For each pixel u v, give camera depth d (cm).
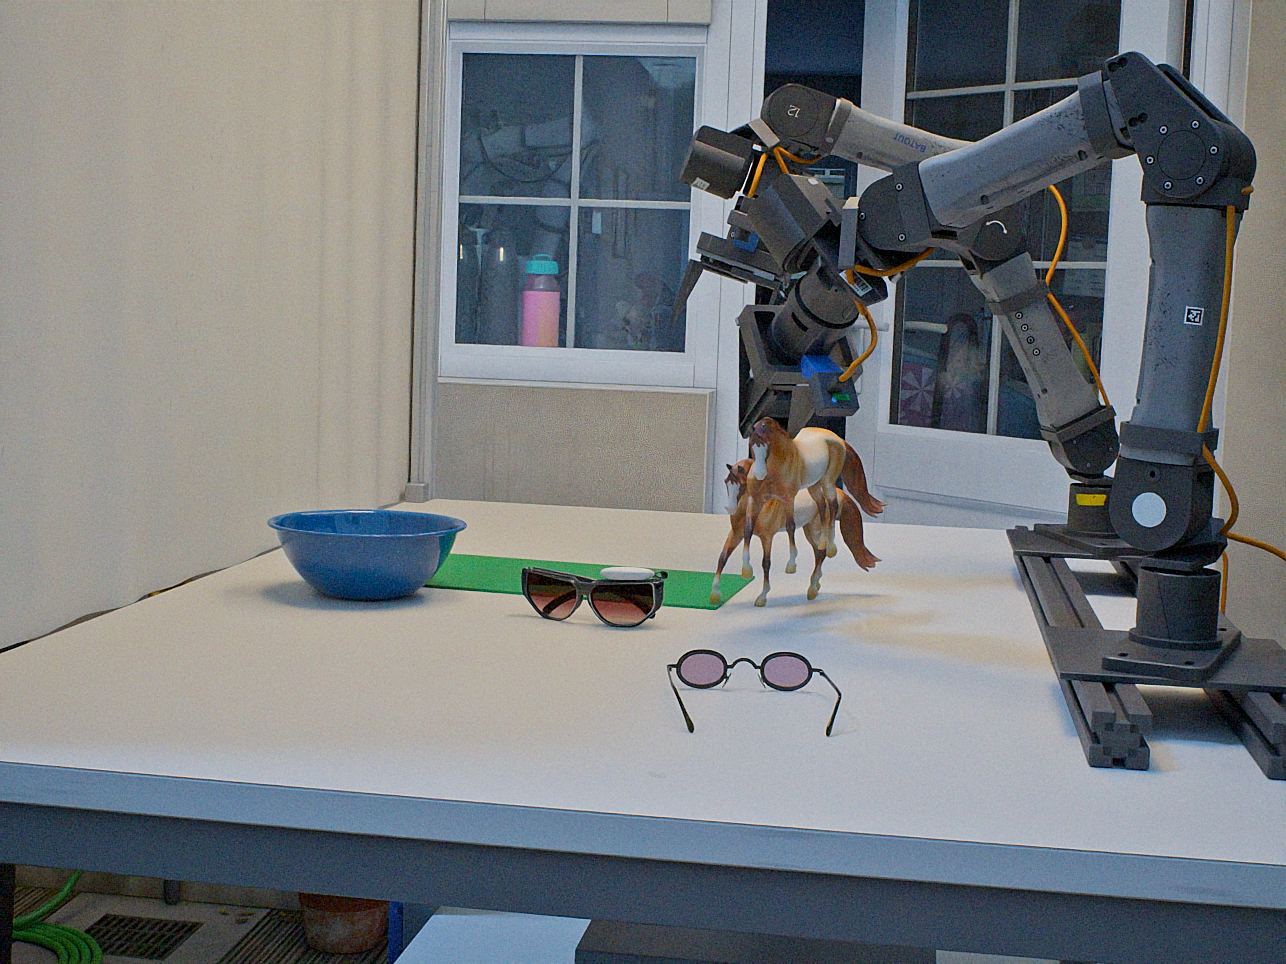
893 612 174.9
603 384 317.5
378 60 229.5
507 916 257.3
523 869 105.7
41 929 303.6
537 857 105.5
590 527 230.7
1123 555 188.3
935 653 154.8
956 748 121.5
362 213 228.0
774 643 156.8
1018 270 190.6
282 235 200.0
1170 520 130.8
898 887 102.3
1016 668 149.6
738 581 188.6
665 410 304.1
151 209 165.7
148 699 127.0
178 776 107.5
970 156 138.2
